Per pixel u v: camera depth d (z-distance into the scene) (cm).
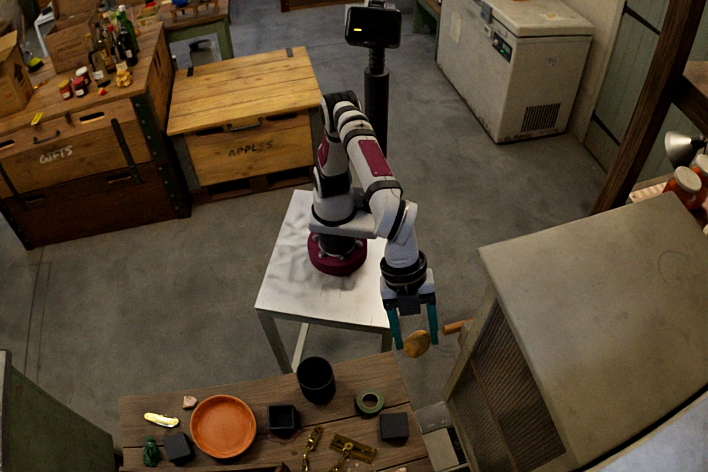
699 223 76.4
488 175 267.1
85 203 215.6
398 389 98.9
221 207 249.8
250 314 202.9
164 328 195.2
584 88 273.8
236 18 431.8
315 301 119.4
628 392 37.8
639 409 36.2
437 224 241.0
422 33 398.1
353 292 121.4
